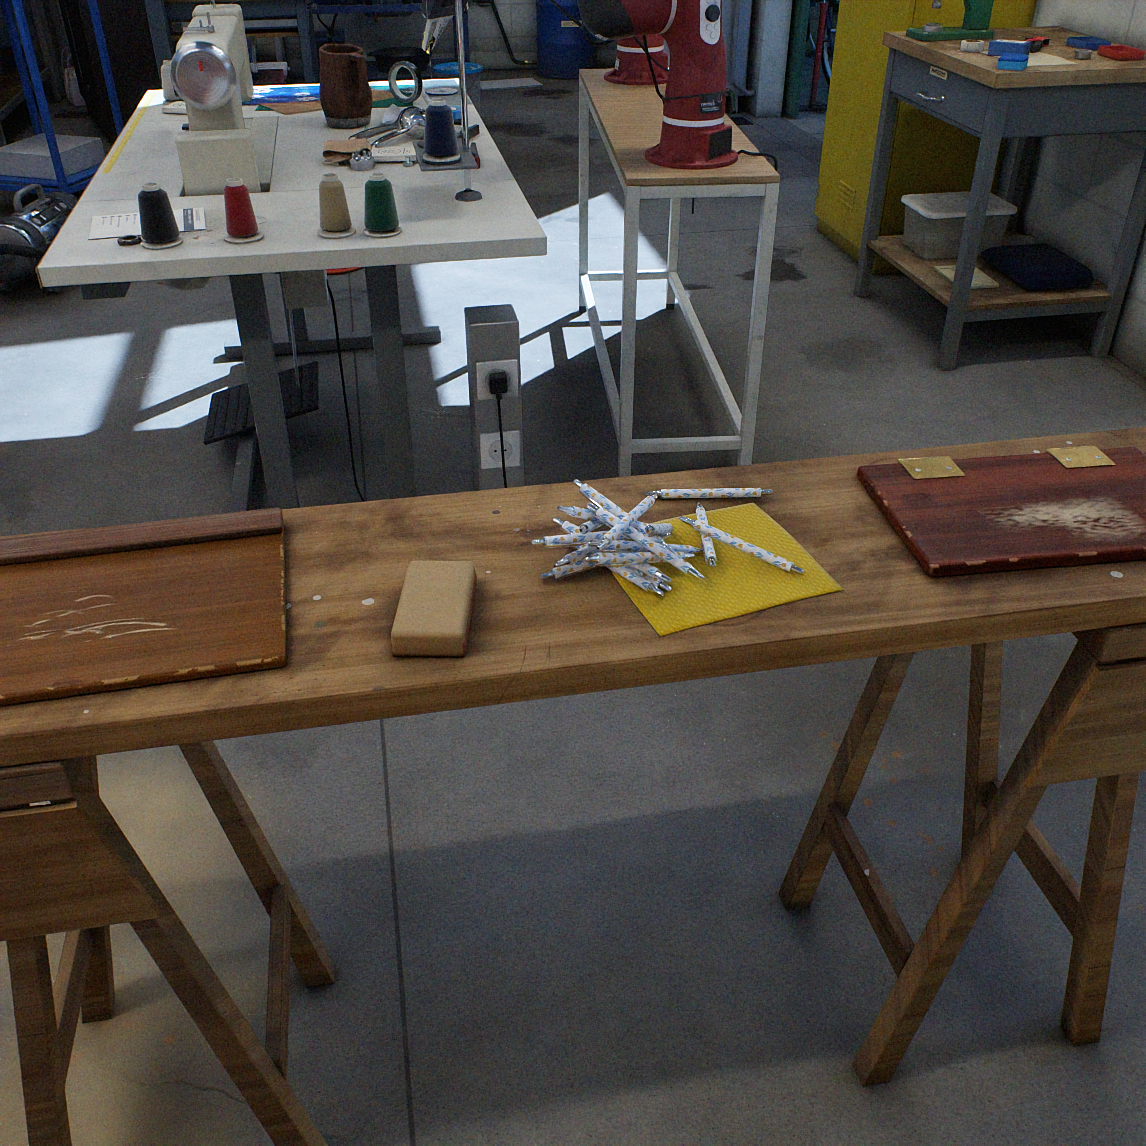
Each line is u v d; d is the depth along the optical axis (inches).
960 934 52.23
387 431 93.58
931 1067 59.22
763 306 100.29
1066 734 45.15
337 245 79.72
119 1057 59.75
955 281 128.97
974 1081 58.56
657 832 73.01
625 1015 61.82
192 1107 57.42
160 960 42.91
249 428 112.67
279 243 80.11
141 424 122.58
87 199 89.52
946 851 71.63
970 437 119.76
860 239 163.89
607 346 140.64
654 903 68.22
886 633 40.70
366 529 46.29
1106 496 47.31
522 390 129.79
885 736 80.64
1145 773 77.48
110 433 120.78
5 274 144.24
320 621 40.97
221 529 44.67
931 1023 61.39
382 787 76.44
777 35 240.59
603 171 211.03
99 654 38.60
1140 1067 59.20
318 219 84.94
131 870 40.56
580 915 67.48
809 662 40.77
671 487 49.18
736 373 133.72
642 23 91.14
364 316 149.28
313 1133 52.65
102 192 91.21
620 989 63.20
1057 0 140.99
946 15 144.08
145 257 77.57
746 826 73.44
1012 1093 58.00
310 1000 62.63
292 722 37.75
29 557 43.22
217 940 66.00
